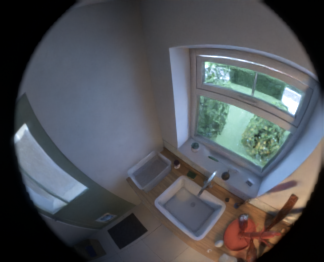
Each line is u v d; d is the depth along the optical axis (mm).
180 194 1056
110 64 499
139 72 673
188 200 986
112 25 357
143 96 794
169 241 935
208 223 630
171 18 340
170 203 979
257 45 195
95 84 489
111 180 862
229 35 247
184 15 293
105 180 804
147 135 1006
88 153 607
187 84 739
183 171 1040
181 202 977
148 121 943
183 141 1068
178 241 926
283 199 296
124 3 289
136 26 461
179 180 958
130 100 725
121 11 324
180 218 828
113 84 578
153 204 785
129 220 1216
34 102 206
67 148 465
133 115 799
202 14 245
